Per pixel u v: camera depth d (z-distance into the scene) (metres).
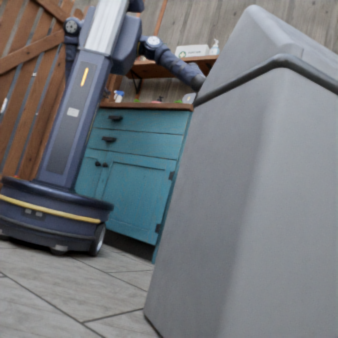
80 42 1.497
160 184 1.689
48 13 2.163
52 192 1.174
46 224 1.169
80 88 1.334
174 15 2.773
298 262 0.538
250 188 0.526
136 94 2.703
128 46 1.504
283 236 0.527
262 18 0.671
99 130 2.048
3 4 4.905
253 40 0.668
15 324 0.561
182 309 0.608
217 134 0.694
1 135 2.000
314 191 0.561
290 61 0.547
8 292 0.704
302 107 0.559
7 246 1.141
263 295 0.505
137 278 1.188
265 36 0.626
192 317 0.568
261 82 0.590
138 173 1.789
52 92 2.284
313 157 0.564
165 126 1.770
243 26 0.734
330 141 0.584
